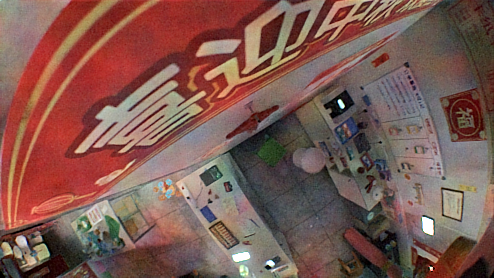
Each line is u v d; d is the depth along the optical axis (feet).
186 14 0.198
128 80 0.246
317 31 0.501
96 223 5.297
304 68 0.977
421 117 2.641
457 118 1.577
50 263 4.949
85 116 0.229
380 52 3.026
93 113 0.242
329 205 7.745
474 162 1.194
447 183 2.155
